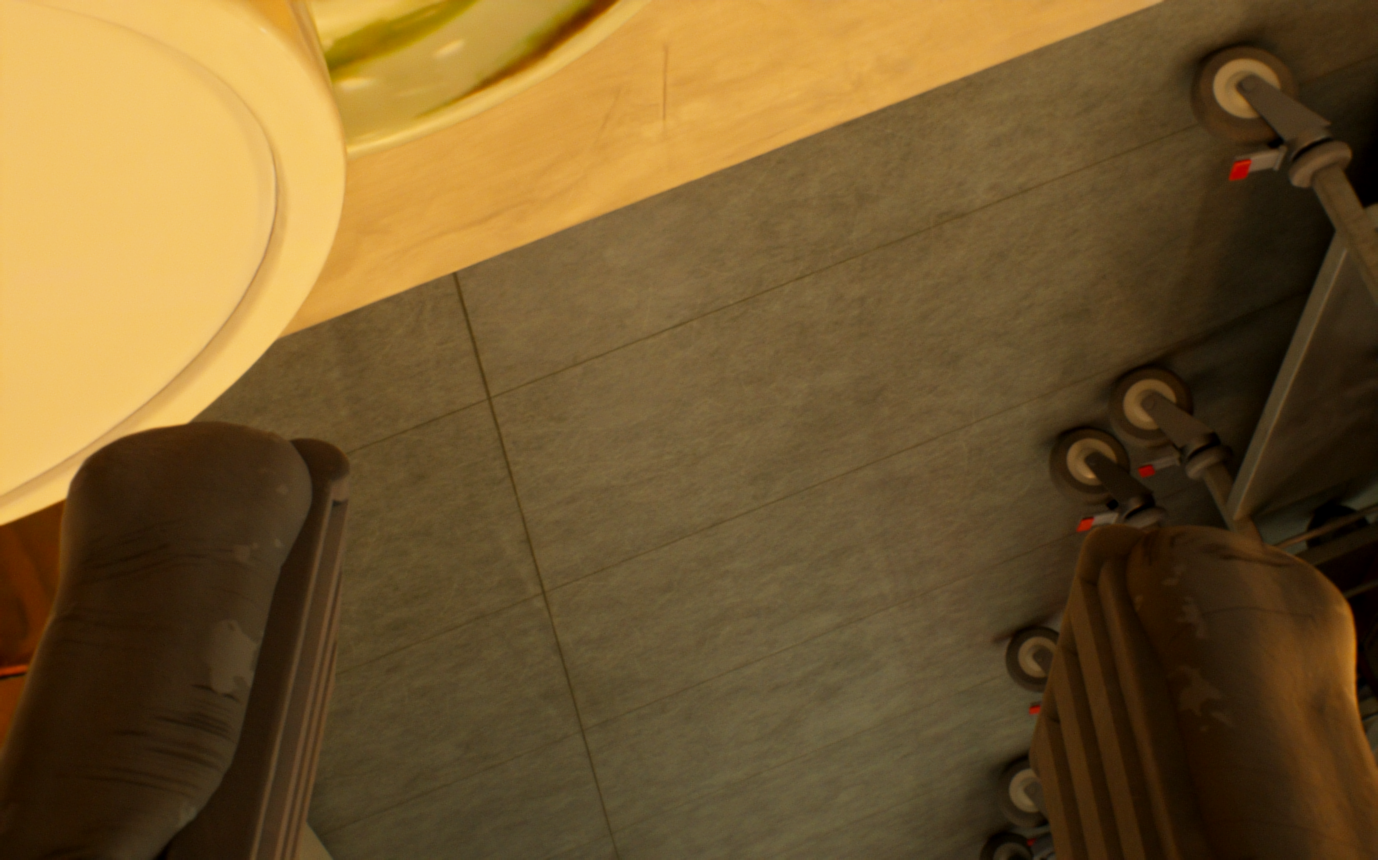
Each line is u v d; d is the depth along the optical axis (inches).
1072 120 104.85
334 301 17.35
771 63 16.80
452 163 16.37
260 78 7.93
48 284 8.59
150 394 9.49
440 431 107.80
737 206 100.25
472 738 144.29
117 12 7.39
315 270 9.04
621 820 170.75
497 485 114.94
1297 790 5.01
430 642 128.76
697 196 98.27
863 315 113.93
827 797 186.28
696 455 120.69
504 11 13.81
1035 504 146.04
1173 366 134.83
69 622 5.03
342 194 8.71
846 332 114.85
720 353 111.67
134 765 4.67
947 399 126.65
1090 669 5.48
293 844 5.23
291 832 5.03
